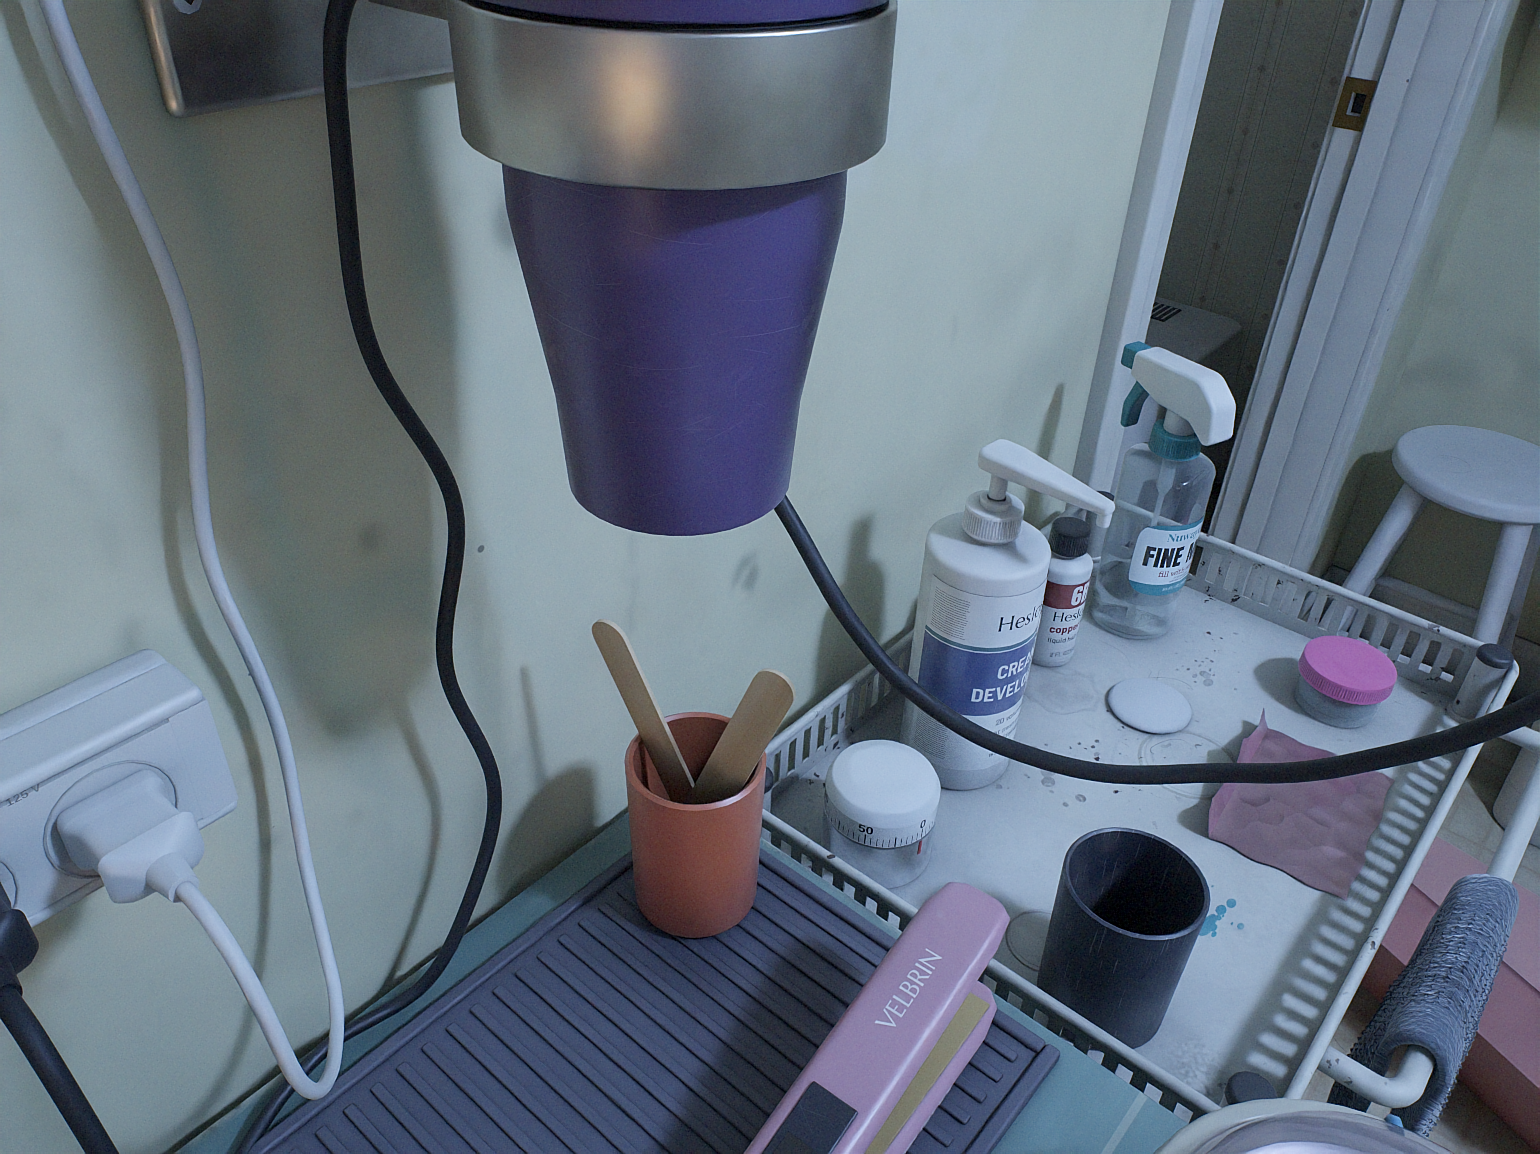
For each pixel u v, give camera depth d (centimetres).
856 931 53.3
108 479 33.7
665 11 22.2
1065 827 68.3
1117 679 79.6
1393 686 75.5
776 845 62.4
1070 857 54.8
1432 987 54.7
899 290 62.4
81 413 32.4
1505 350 177.8
